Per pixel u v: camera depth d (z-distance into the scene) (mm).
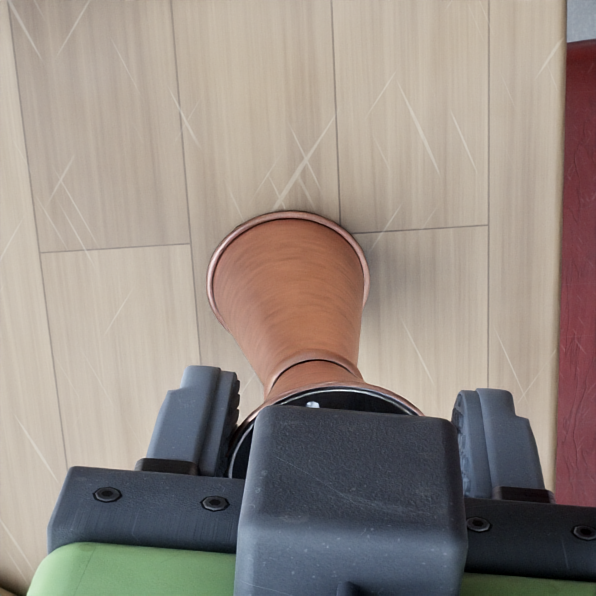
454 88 376
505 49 373
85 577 206
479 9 368
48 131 372
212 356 401
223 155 378
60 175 377
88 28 363
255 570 192
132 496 228
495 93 378
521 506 232
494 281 398
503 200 389
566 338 721
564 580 215
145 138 375
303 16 366
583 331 719
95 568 208
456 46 372
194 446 254
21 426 404
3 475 410
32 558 421
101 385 401
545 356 409
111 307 392
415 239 392
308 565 191
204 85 371
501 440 263
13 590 425
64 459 409
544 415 416
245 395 406
